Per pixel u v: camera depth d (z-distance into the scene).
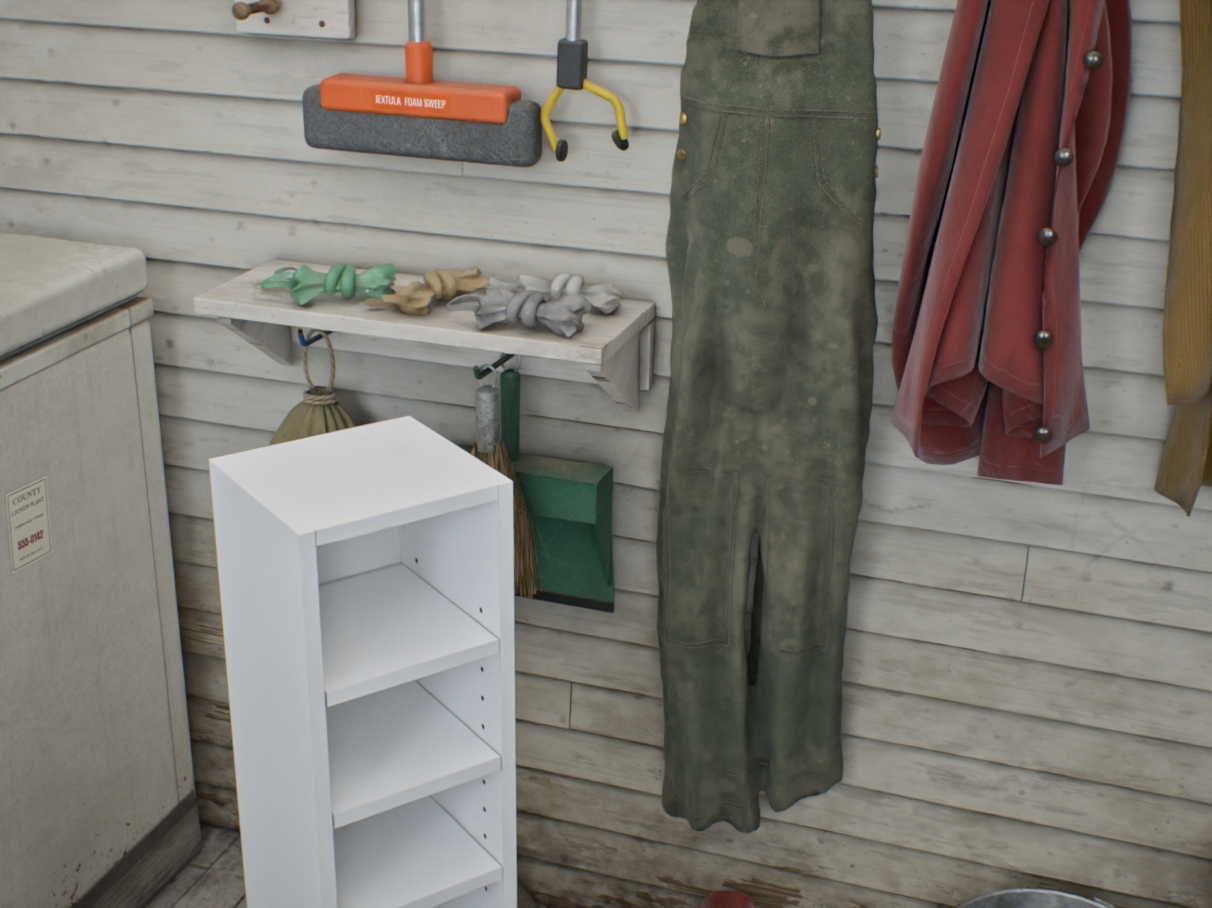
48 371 1.947
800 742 2.017
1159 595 1.890
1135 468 1.847
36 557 1.973
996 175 1.638
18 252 2.067
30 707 2.004
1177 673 1.914
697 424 1.855
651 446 2.046
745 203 1.731
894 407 1.791
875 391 1.917
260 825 1.622
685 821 2.231
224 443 2.269
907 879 2.142
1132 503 1.867
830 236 1.740
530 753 2.277
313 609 1.406
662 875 2.275
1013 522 1.918
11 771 1.986
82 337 1.997
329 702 1.448
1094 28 1.562
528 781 2.299
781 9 1.676
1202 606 1.877
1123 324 1.797
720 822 2.214
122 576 2.150
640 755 2.219
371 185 2.049
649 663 2.161
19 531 1.936
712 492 1.885
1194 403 1.732
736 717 1.998
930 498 1.944
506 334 1.846
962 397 1.764
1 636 1.933
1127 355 1.804
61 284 1.951
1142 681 1.940
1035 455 1.762
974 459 1.906
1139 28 1.686
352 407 2.176
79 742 2.111
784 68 1.694
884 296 1.877
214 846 2.485
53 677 2.039
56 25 2.125
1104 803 2.009
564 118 1.926
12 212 2.250
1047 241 1.609
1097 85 1.622
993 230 1.667
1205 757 1.945
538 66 1.920
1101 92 1.625
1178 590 1.881
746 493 1.887
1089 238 1.778
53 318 1.937
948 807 2.089
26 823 2.029
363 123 1.939
